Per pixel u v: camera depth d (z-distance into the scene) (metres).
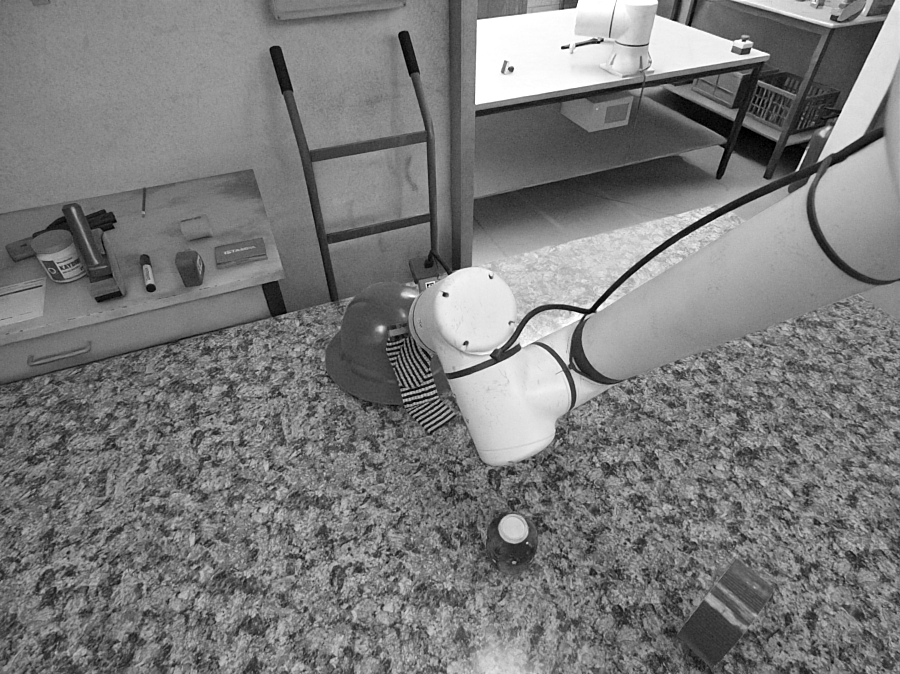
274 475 0.910
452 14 1.495
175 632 0.732
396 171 1.760
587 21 2.489
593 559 0.800
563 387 0.645
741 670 0.692
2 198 1.382
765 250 0.390
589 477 0.902
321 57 1.459
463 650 0.712
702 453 0.935
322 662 0.704
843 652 0.706
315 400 1.031
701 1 4.022
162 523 0.849
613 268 1.334
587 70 2.639
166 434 0.975
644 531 0.831
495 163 2.957
